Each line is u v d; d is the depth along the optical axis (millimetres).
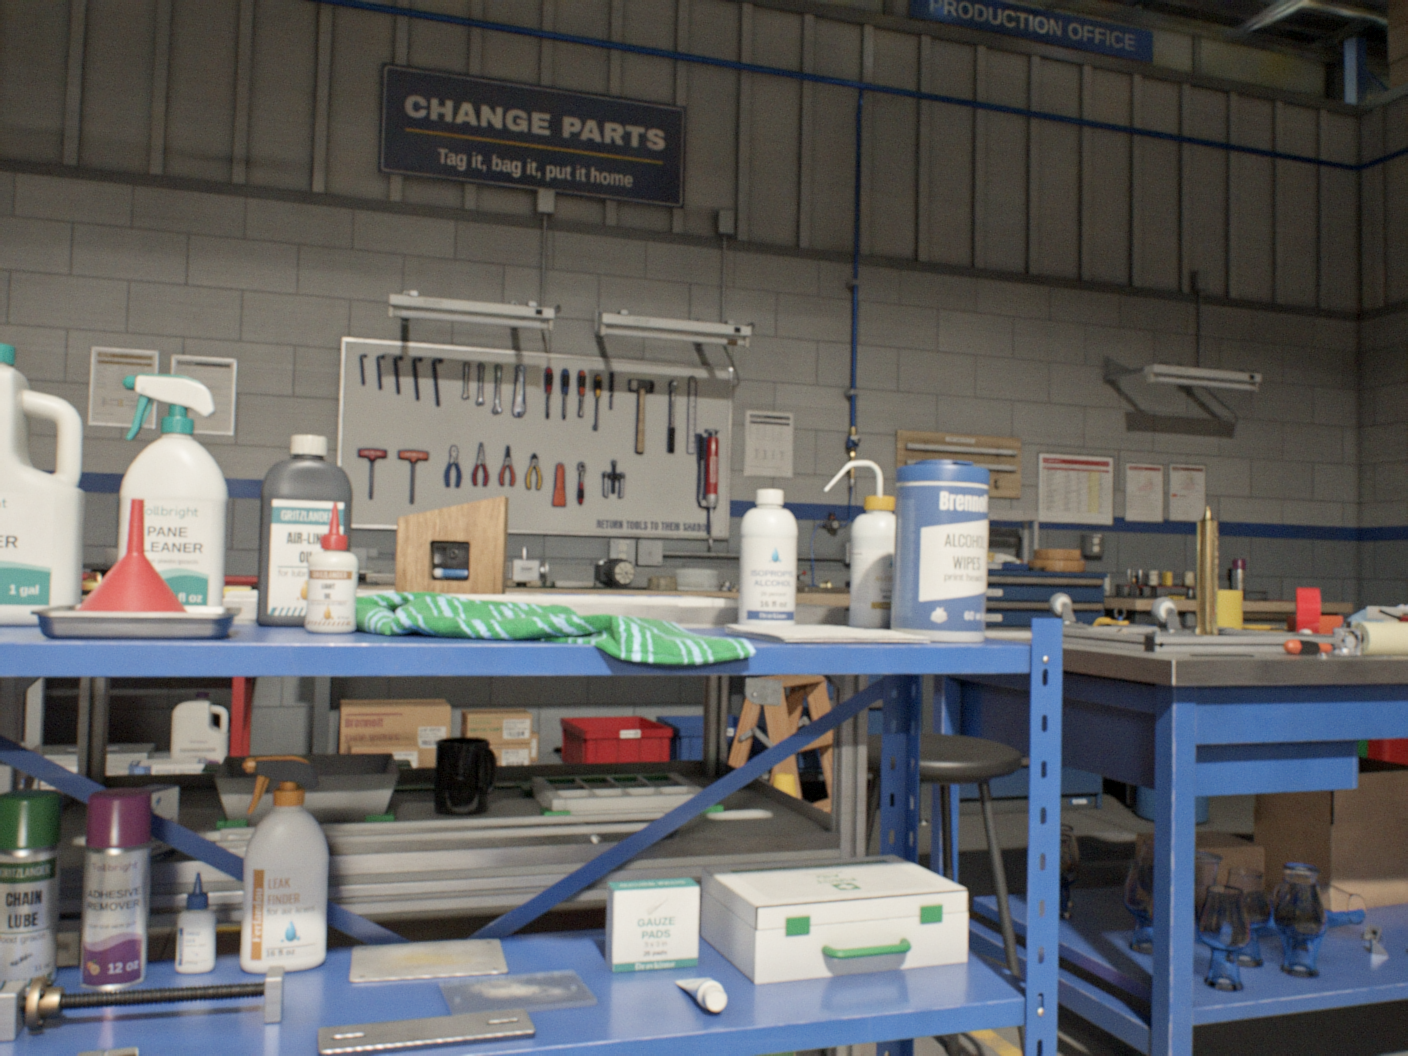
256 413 4623
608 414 5040
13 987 1110
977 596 1333
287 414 4658
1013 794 4899
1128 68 5945
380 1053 1088
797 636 1236
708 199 5261
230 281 4608
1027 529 5467
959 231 5648
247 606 1464
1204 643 2285
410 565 1770
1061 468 5740
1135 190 5938
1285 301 6242
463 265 4889
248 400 4615
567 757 4585
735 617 1660
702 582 4659
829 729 1601
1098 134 5911
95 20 4515
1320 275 6294
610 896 1351
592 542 5019
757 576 1478
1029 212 5747
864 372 5436
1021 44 5755
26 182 4398
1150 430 5913
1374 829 2775
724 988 1286
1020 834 4517
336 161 4775
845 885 1402
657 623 1295
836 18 5454
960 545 1323
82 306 4444
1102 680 2287
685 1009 1222
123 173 4502
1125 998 2755
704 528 5155
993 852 2178
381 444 4748
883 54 5554
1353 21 10064
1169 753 2091
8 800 1220
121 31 4542
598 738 4333
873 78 5534
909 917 1369
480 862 1541
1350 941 2498
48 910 1235
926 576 1325
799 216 5378
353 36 4811
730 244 5254
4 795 1234
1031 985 1274
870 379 5444
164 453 1273
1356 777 2271
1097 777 5027
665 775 2121
